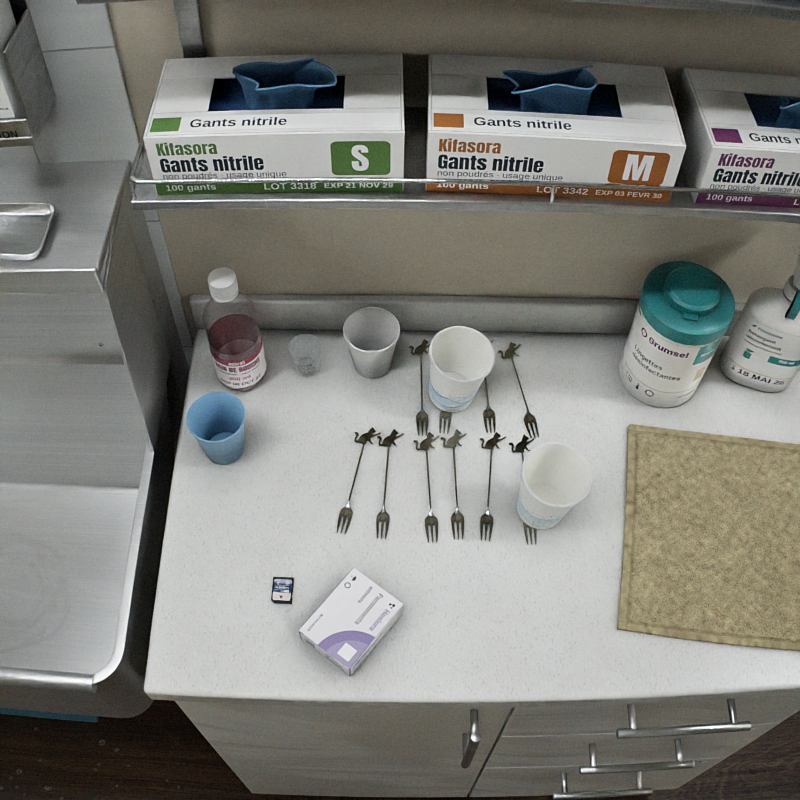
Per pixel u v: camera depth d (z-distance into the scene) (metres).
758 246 1.087
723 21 0.822
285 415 1.136
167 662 0.951
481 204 0.835
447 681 0.945
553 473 1.051
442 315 1.184
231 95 0.840
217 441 1.027
